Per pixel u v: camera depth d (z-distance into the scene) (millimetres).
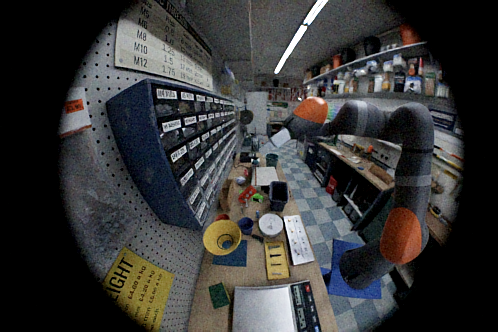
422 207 112
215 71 633
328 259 926
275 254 452
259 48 2045
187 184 226
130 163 141
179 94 210
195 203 253
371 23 499
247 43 607
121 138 116
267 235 534
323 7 599
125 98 89
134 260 104
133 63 109
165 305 106
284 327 126
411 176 160
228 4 227
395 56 498
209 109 327
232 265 392
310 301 213
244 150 1929
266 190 909
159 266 167
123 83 107
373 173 1070
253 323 143
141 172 151
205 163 332
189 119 209
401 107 171
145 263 128
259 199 788
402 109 167
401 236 135
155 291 108
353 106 269
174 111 173
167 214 211
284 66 3182
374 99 1214
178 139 200
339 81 1831
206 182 335
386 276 454
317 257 980
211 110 353
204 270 353
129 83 122
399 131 195
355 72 1318
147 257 144
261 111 2865
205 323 140
